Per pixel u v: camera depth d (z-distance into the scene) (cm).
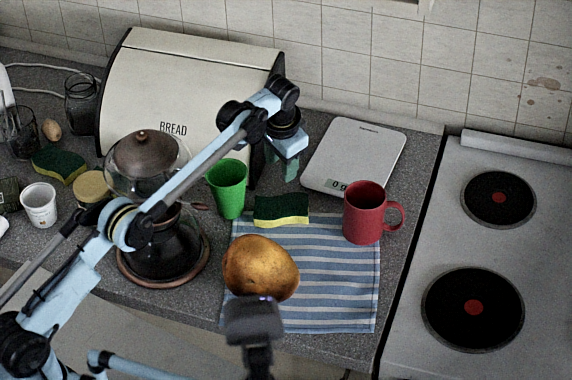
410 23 183.7
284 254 163.3
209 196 189.1
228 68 193.1
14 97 207.4
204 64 194.9
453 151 191.5
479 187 181.7
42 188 187.3
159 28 212.3
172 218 166.7
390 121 199.8
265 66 191.8
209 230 181.9
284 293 160.8
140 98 194.1
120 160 159.5
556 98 179.8
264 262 160.4
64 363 156.4
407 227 177.1
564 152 183.3
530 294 160.5
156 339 159.0
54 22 225.2
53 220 185.9
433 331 156.7
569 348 150.1
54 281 136.8
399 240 174.8
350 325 160.5
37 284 171.0
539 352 150.5
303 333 160.4
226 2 199.7
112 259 178.2
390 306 163.0
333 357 156.9
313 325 161.4
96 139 198.1
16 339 131.9
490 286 162.3
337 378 167.6
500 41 177.4
